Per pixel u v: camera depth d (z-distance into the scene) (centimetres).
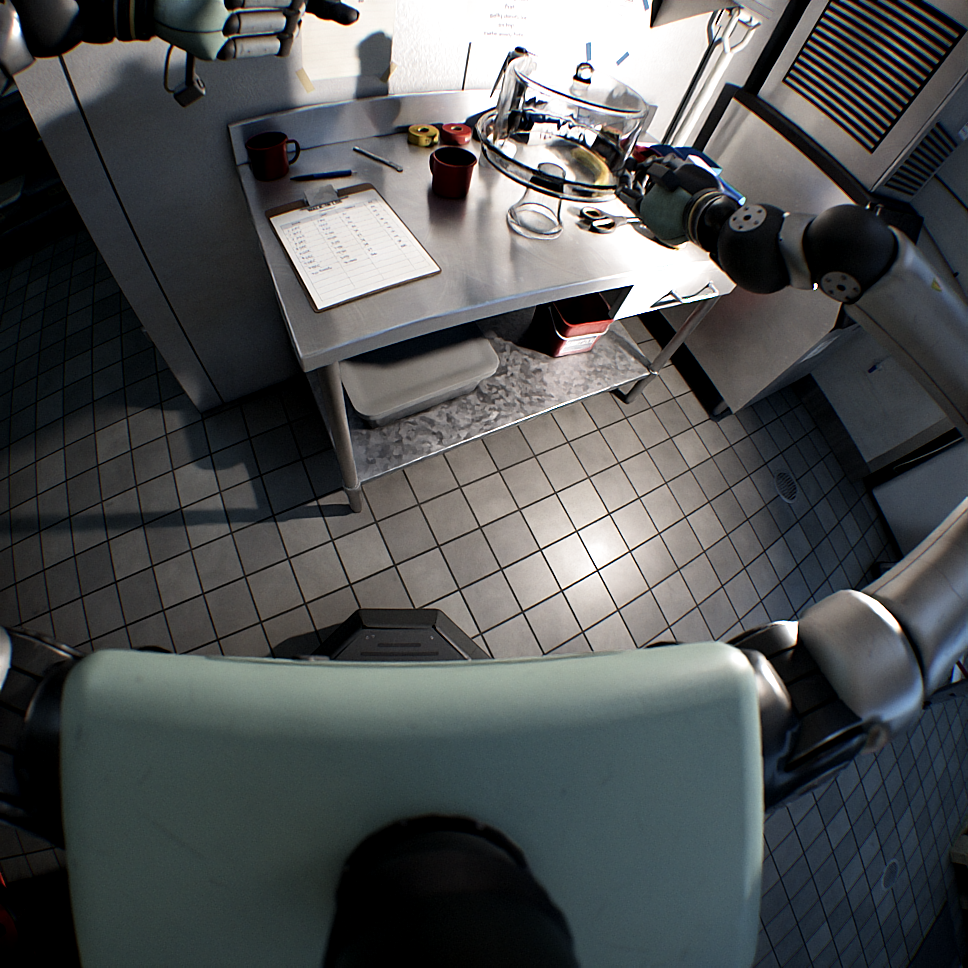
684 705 14.7
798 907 102.7
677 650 16.9
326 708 13.3
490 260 72.7
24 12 11.3
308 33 58.6
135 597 120.6
